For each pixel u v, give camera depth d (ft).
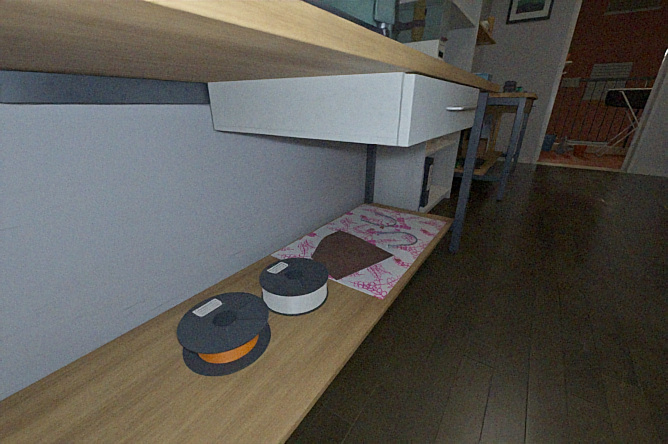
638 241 5.144
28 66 1.313
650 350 2.859
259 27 0.626
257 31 0.639
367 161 5.105
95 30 0.640
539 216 6.263
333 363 2.067
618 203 7.124
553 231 5.527
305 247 3.706
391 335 3.022
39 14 0.525
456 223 4.558
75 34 0.680
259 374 1.979
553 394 2.418
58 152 1.850
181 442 1.581
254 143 3.130
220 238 3.036
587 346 2.901
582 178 9.521
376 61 1.084
